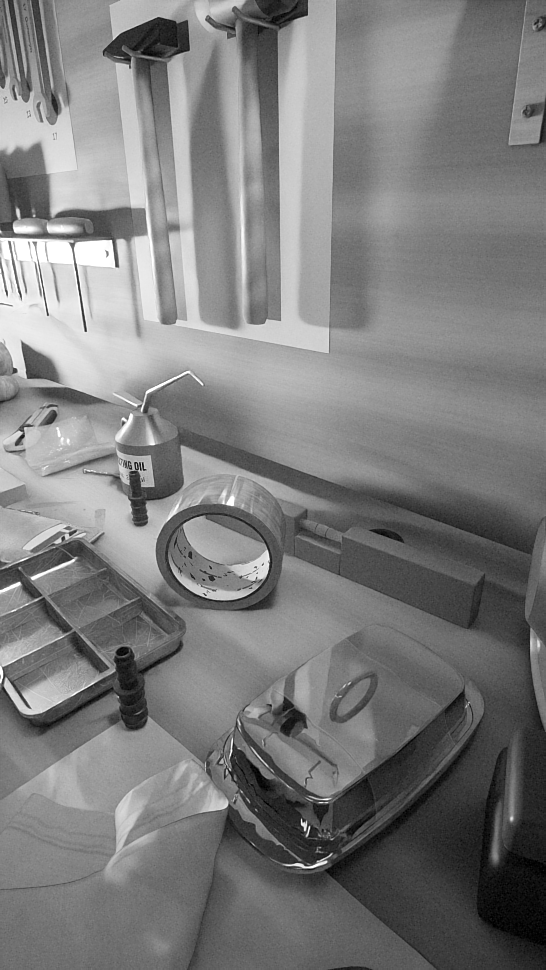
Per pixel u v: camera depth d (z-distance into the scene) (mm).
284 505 554
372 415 561
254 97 496
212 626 464
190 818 281
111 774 341
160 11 567
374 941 259
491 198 417
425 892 279
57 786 334
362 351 543
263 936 262
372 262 503
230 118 554
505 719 373
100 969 241
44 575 531
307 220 534
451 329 474
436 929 263
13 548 547
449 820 312
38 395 1053
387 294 504
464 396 486
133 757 352
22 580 515
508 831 240
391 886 282
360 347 543
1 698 397
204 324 686
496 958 252
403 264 483
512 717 374
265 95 518
